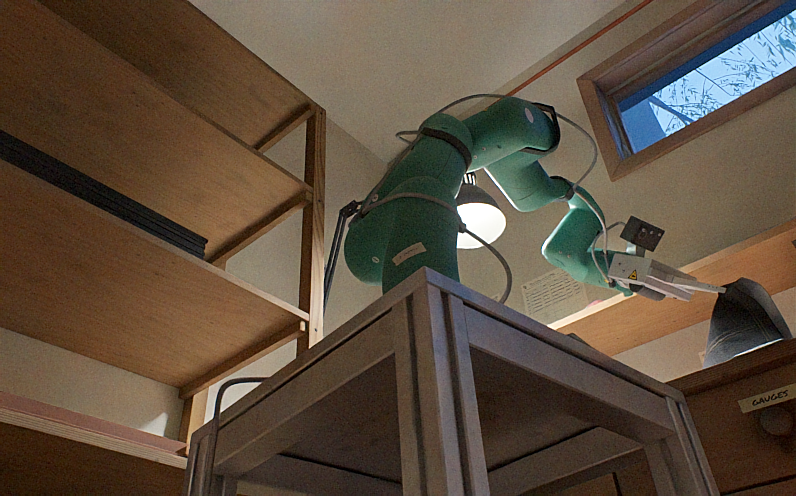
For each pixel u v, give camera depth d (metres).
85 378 1.337
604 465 0.700
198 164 1.414
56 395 1.280
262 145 1.754
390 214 0.828
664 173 1.835
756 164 1.670
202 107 1.672
